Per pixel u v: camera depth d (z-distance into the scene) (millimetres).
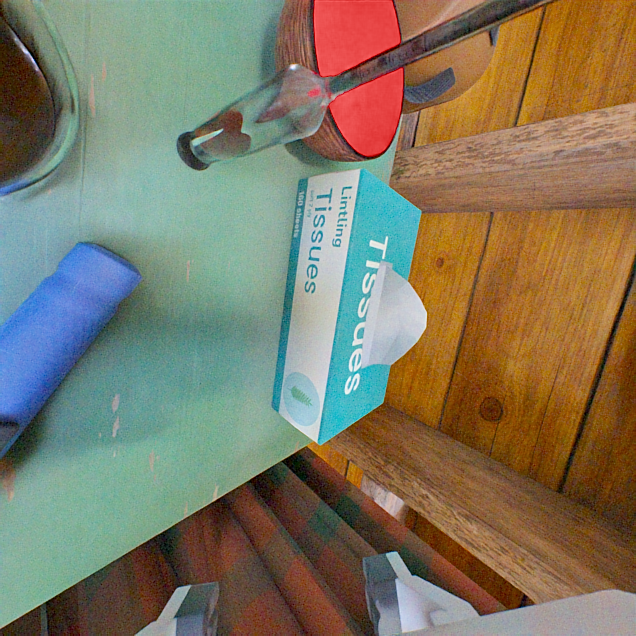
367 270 211
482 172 275
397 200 224
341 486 347
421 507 313
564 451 336
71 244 127
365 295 218
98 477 158
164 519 198
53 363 110
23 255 117
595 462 318
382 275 233
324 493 355
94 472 156
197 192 166
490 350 392
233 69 166
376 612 87
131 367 159
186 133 148
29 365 104
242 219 193
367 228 198
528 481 349
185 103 150
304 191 219
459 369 421
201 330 188
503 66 384
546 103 352
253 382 236
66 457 144
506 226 380
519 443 368
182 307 174
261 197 201
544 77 353
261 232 208
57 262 125
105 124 127
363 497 328
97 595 187
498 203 353
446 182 315
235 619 184
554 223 345
